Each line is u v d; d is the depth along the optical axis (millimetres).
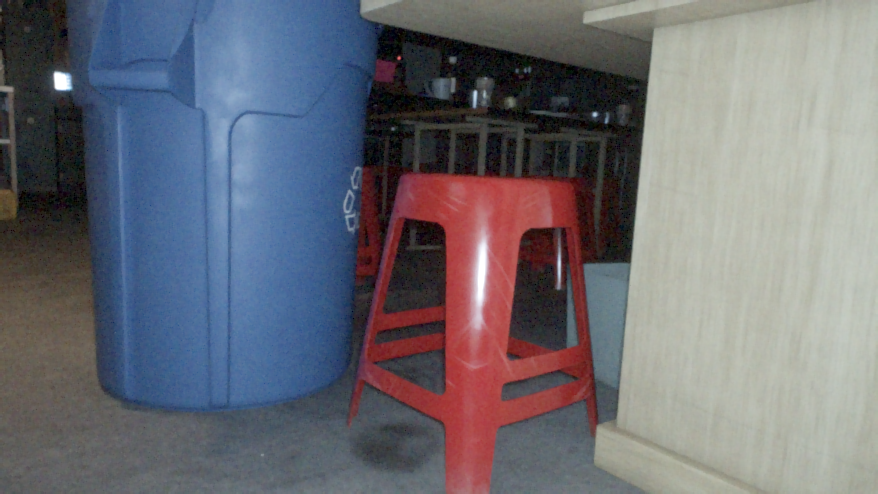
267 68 1050
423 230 4600
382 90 2406
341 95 1183
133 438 1020
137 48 1016
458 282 907
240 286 1107
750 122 807
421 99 2522
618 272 1591
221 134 1041
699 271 871
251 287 1115
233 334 1117
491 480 942
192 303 1094
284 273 1143
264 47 1042
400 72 8046
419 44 8258
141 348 1119
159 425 1073
